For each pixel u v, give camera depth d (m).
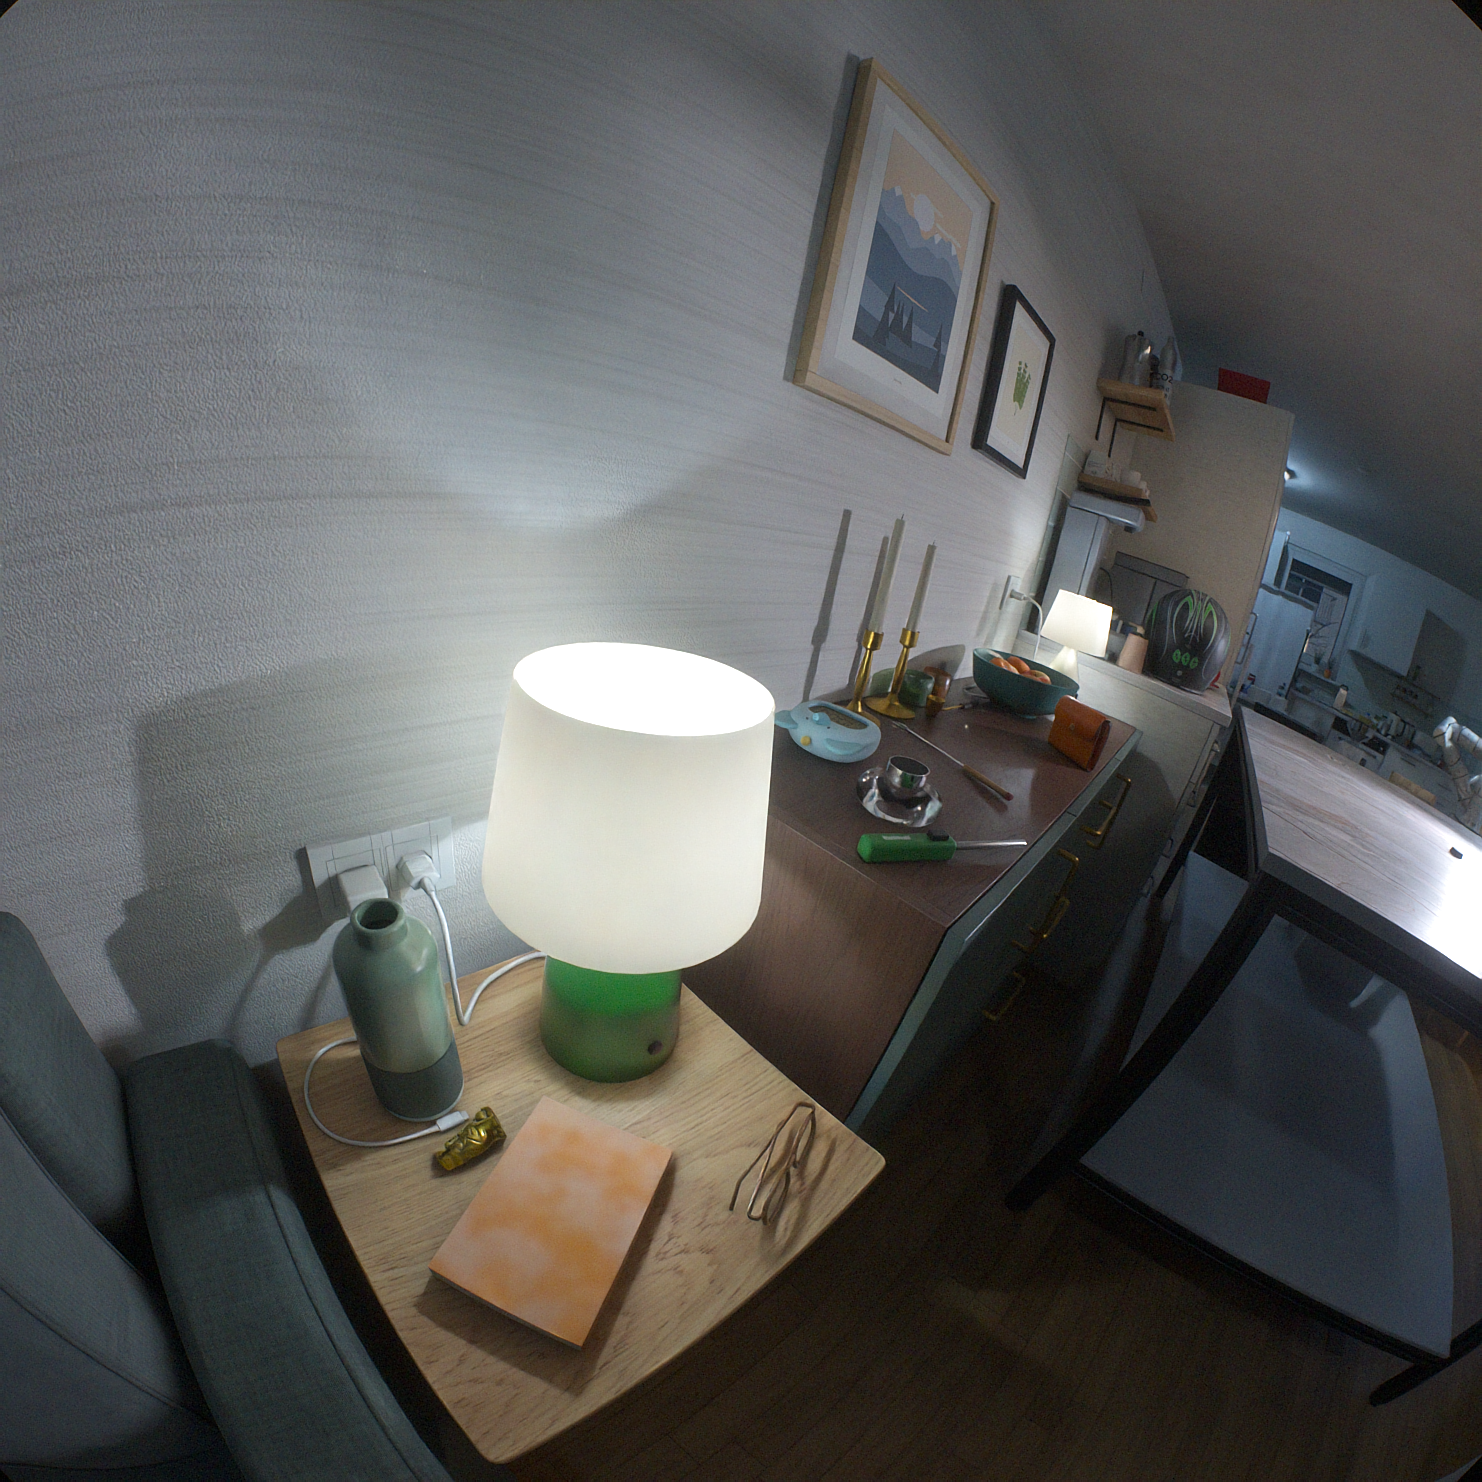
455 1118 0.431
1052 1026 1.366
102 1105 0.246
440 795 0.534
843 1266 0.766
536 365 0.424
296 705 0.402
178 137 0.133
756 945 0.640
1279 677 3.629
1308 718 3.515
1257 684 3.787
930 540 0.983
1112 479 1.497
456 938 0.612
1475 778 1.538
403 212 0.285
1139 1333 0.577
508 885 0.399
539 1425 0.215
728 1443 0.462
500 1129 0.424
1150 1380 0.477
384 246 0.292
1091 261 1.054
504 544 0.481
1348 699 3.552
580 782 0.355
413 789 0.510
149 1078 0.313
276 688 0.384
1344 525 3.146
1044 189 0.797
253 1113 0.353
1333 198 0.575
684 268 0.465
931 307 0.705
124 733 0.297
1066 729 0.945
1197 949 1.364
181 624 0.310
